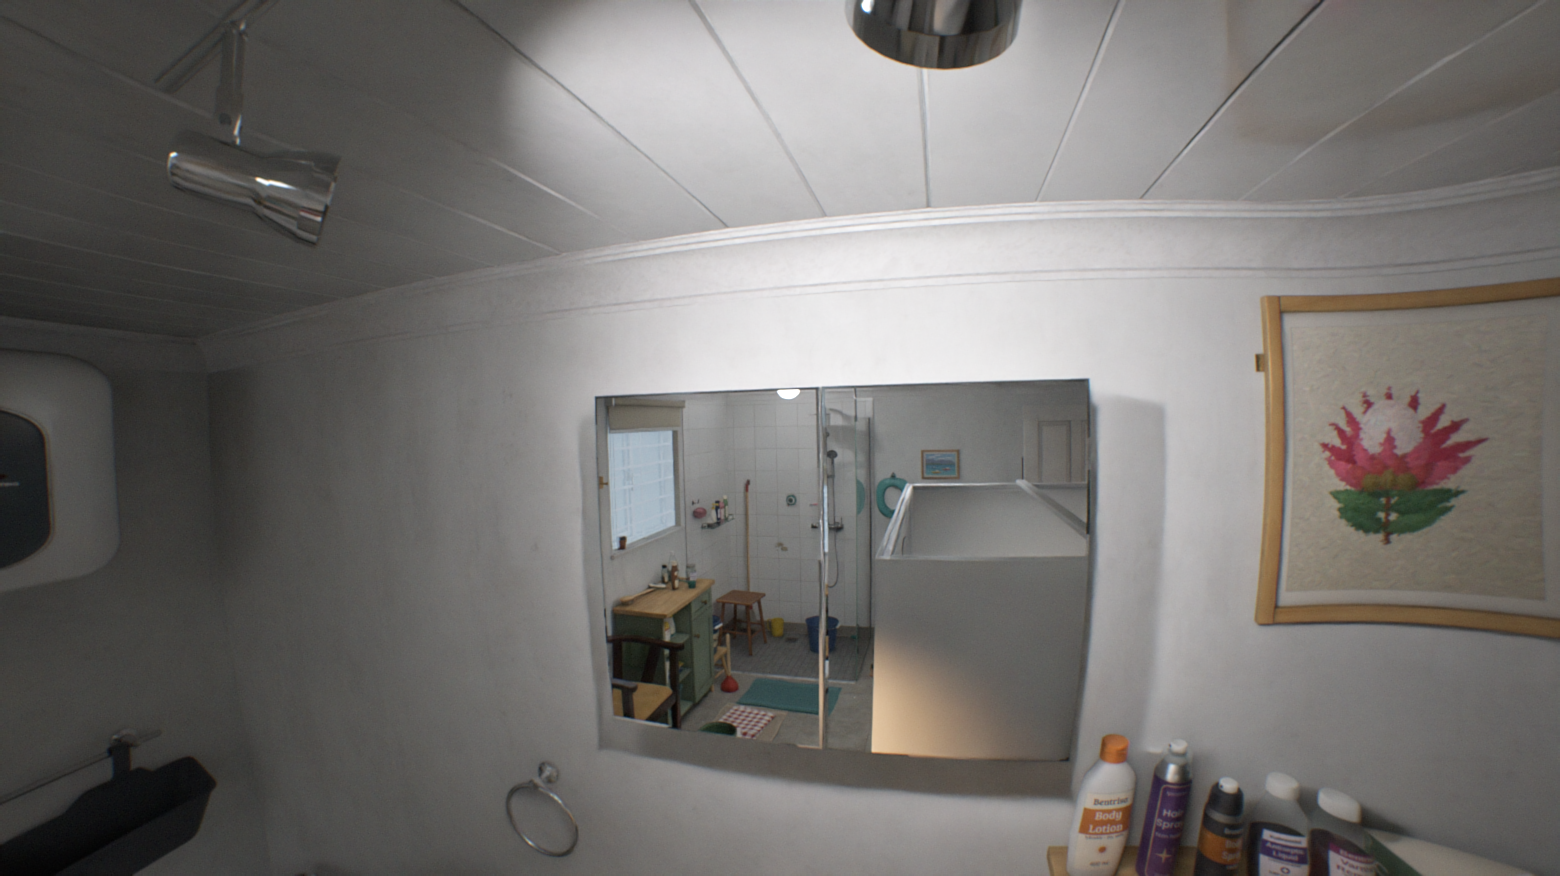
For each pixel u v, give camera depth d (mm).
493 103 421
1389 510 585
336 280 885
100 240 575
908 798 796
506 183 583
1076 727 724
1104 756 648
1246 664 651
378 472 1087
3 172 431
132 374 1130
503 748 1016
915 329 782
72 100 337
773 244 793
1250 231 617
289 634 1223
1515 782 567
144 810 1091
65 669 1011
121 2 262
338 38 305
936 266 759
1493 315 552
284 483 1198
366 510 1102
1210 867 578
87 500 838
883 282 787
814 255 797
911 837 795
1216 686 664
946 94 432
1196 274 662
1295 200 564
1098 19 314
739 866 880
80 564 832
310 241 272
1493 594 558
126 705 1090
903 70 401
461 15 308
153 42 287
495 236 752
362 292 986
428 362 1036
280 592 1225
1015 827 748
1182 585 681
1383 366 584
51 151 396
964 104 446
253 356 1216
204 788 1138
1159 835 611
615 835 950
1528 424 546
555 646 967
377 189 553
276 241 660
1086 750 719
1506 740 566
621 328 911
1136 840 692
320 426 1145
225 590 1321
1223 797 577
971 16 135
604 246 837
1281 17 289
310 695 1210
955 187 631
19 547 766
